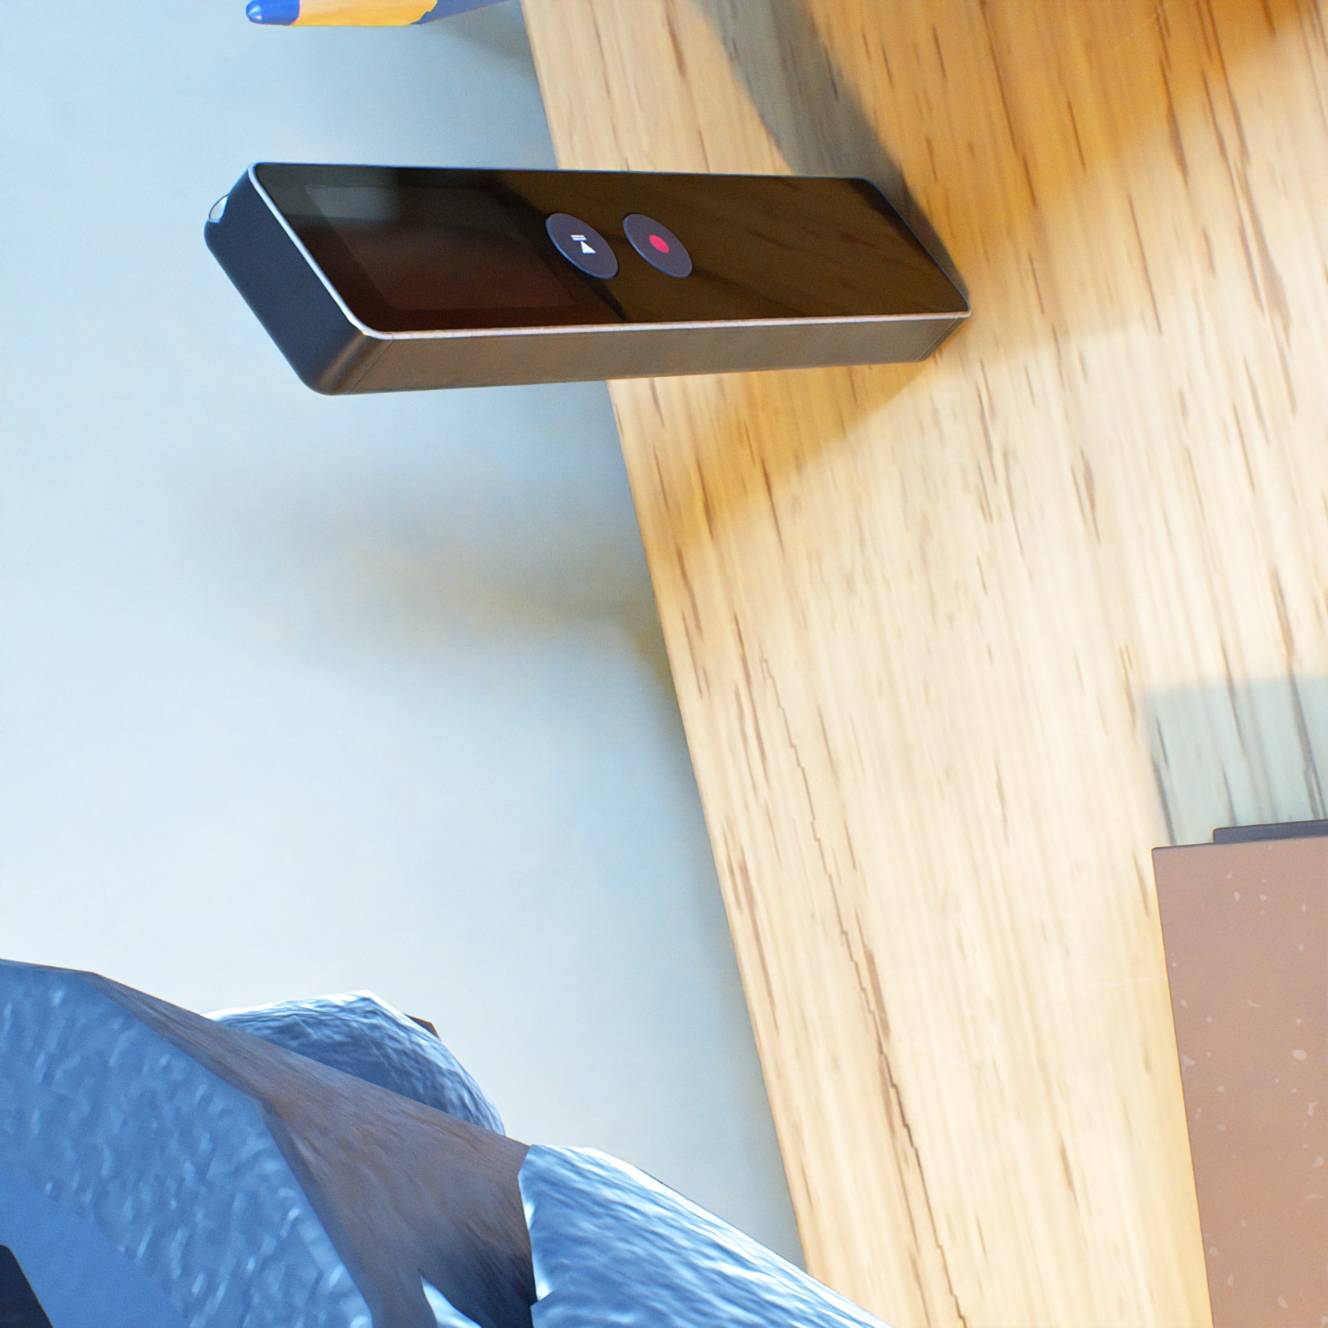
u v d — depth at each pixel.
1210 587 0.375
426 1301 0.059
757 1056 0.444
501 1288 0.063
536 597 0.426
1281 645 0.371
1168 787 0.381
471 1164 0.068
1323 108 0.362
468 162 0.432
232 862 0.374
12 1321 0.059
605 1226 0.063
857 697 0.402
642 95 0.410
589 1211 0.064
